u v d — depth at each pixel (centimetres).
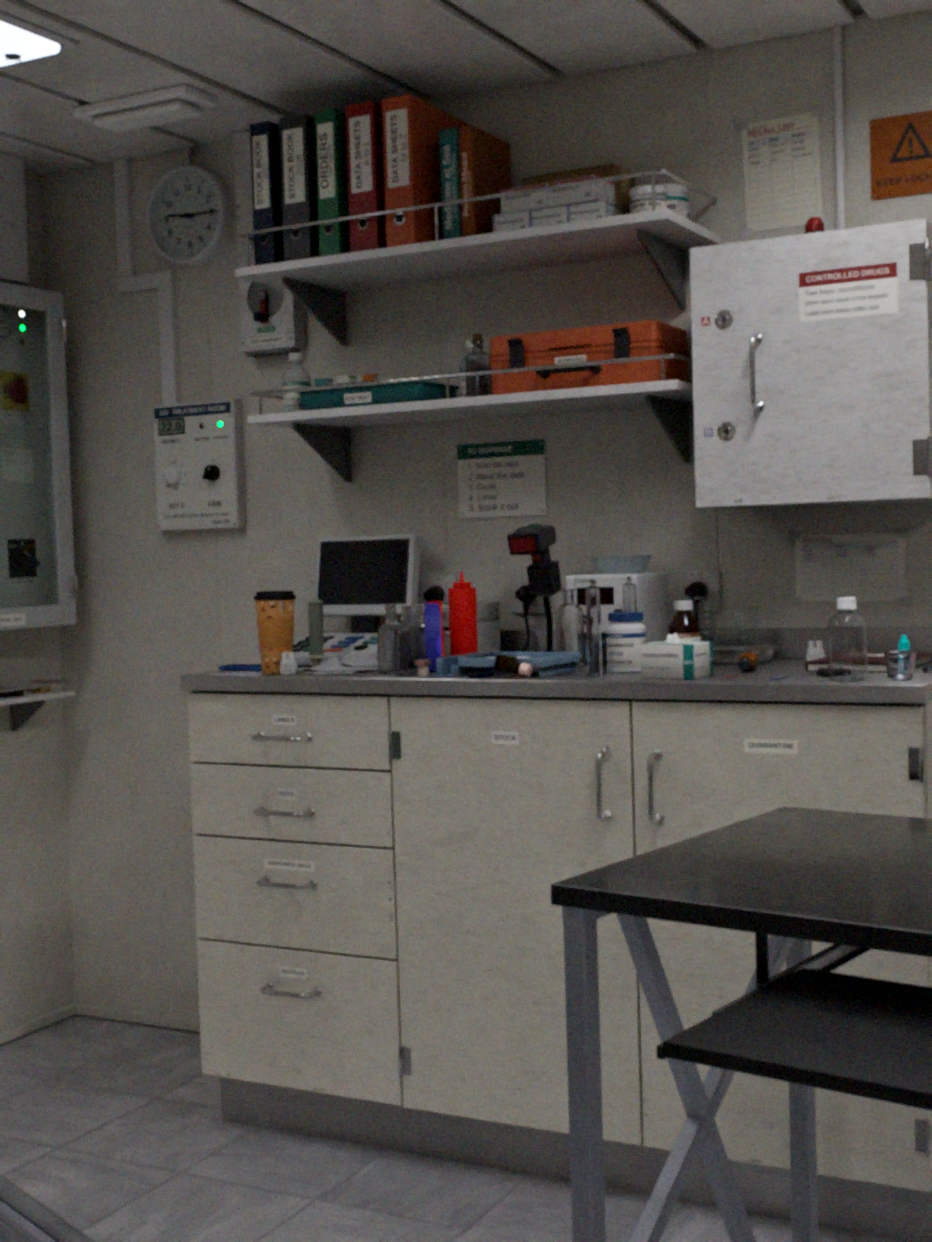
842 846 200.9
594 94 316.9
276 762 299.2
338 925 294.5
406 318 340.1
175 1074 346.7
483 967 280.4
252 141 324.0
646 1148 274.3
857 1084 138.7
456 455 336.1
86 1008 392.8
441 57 303.8
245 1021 306.0
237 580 364.9
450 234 310.0
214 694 305.3
